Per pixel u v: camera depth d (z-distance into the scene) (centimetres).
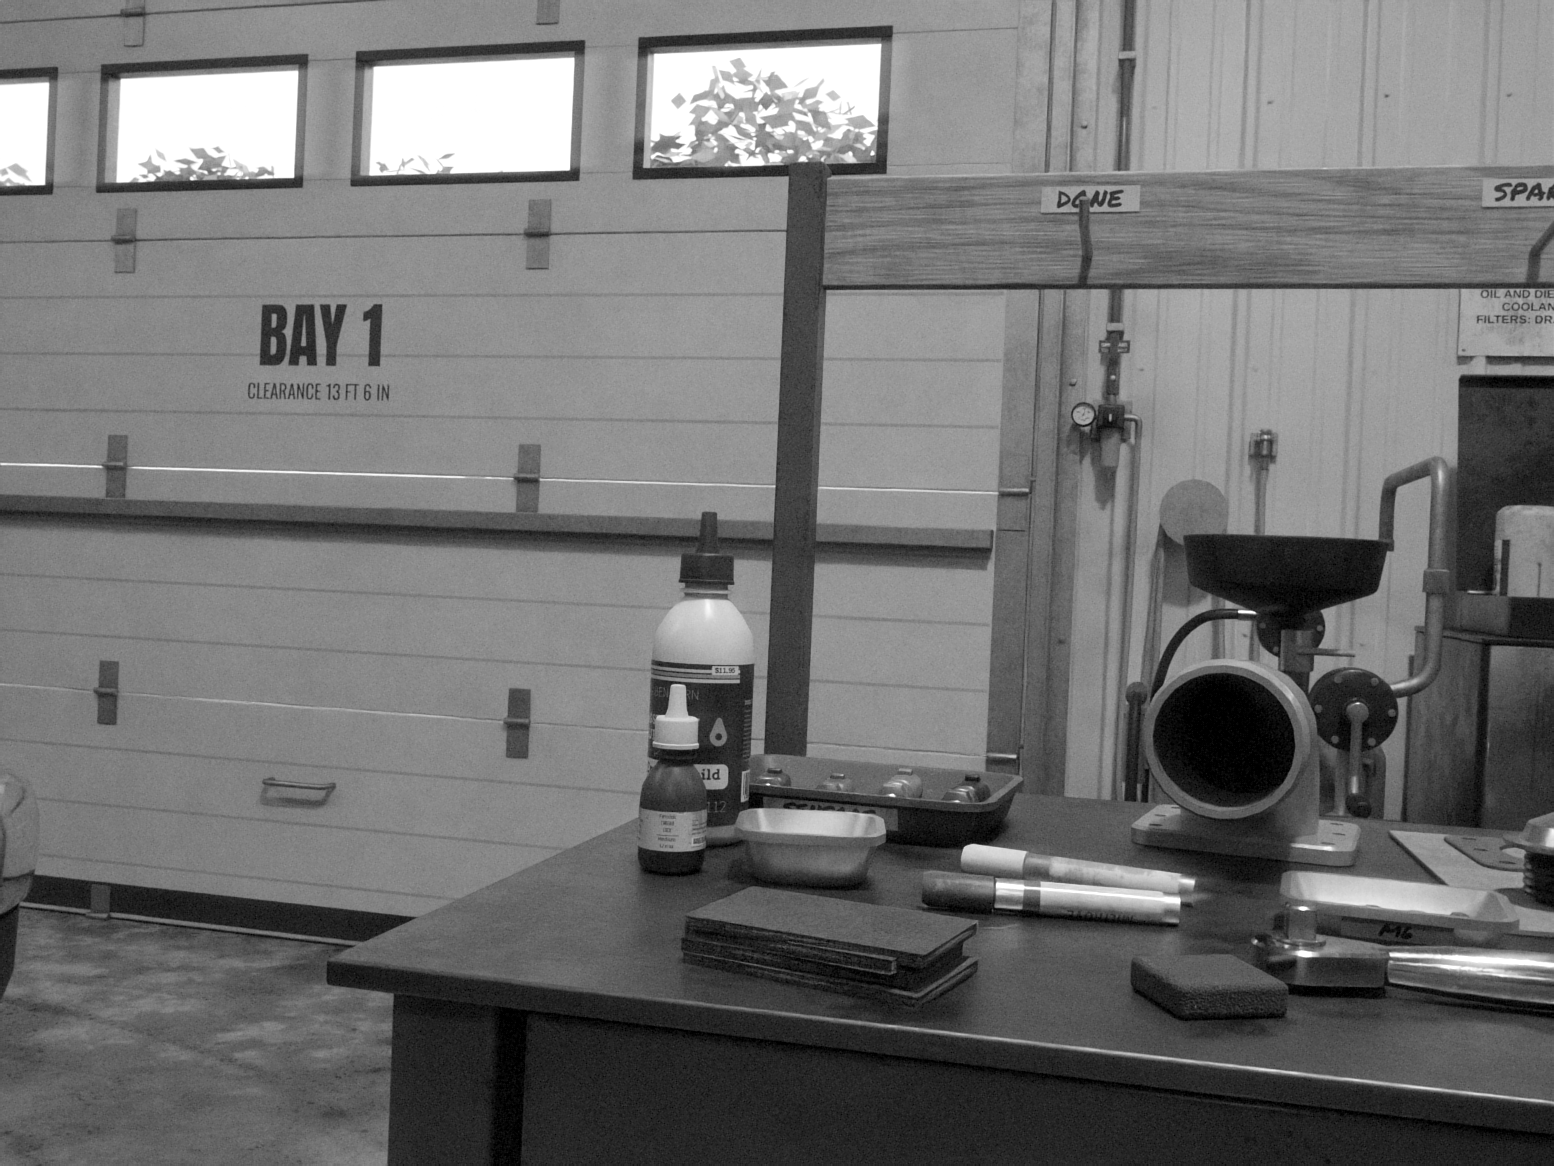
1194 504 329.1
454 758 378.9
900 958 59.3
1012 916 75.5
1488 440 307.6
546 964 62.9
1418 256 109.5
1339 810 234.1
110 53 403.7
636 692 366.9
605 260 368.8
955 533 342.7
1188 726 99.7
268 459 391.9
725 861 86.4
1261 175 112.2
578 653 370.6
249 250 393.2
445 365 379.4
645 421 366.2
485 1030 62.8
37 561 409.5
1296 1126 54.1
